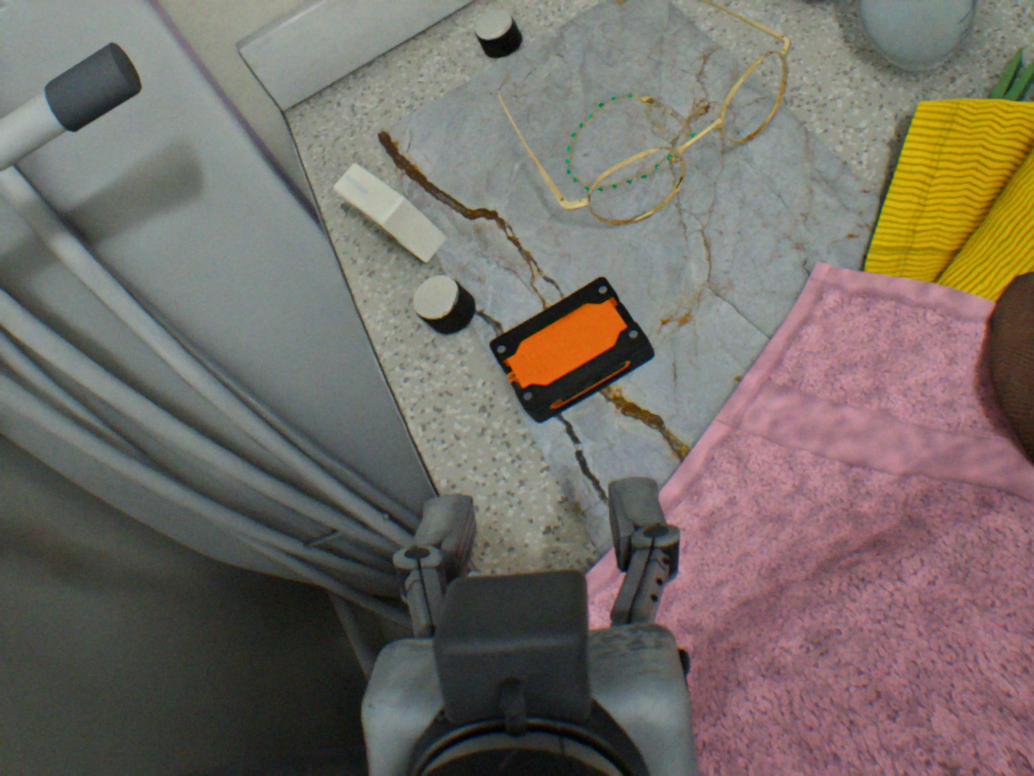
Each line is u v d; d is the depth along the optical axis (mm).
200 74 527
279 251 599
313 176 529
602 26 526
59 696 471
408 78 563
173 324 598
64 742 460
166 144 535
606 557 277
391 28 582
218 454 542
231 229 578
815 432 281
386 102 554
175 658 597
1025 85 354
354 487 743
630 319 358
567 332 364
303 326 638
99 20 486
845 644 190
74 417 544
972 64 388
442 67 558
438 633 97
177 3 534
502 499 326
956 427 244
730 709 193
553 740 86
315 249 608
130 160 531
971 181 334
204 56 559
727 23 488
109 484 667
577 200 397
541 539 304
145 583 660
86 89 363
